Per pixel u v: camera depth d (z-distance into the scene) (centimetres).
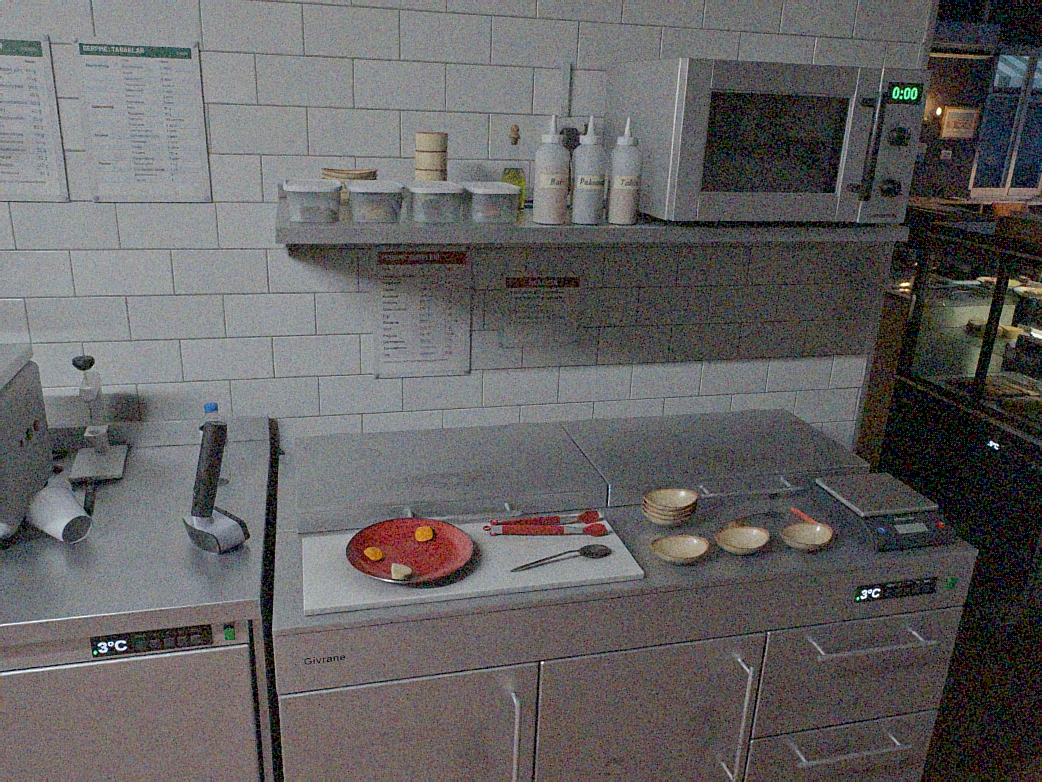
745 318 225.0
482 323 207.0
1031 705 253.4
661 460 189.6
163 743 144.4
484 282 203.7
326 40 177.7
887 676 172.7
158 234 182.0
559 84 192.7
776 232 170.2
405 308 200.5
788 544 162.5
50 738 138.8
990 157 849.8
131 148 174.8
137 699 140.4
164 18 169.1
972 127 823.7
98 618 131.9
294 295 193.6
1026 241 308.7
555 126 157.0
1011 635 287.4
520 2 184.8
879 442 396.7
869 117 162.6
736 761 164.2
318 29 176.6
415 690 144.6
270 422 202.1
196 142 177.5
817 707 170.6
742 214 162.7
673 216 159.3
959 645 280.8
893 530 166.3
